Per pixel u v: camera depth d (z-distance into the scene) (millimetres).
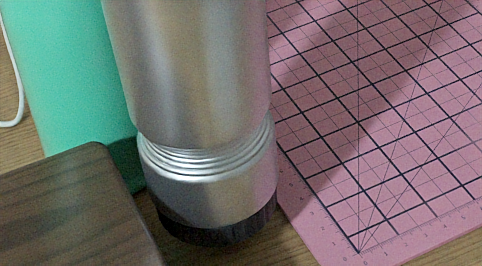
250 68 458
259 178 508
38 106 547
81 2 495
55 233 485
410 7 699
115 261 470
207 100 455
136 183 588
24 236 485
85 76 523
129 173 580
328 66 662
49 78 524
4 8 508
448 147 600
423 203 571
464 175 583
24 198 504
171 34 427
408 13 695
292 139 616
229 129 472
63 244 480
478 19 684
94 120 544
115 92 538
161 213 534
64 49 509
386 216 566
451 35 674
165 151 492
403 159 597
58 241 481
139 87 458
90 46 511
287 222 574
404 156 598
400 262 543
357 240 556
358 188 583
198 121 463
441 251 550
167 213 521
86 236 482
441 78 644
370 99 636
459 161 591
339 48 674
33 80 531
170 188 502
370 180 587
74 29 502
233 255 560
